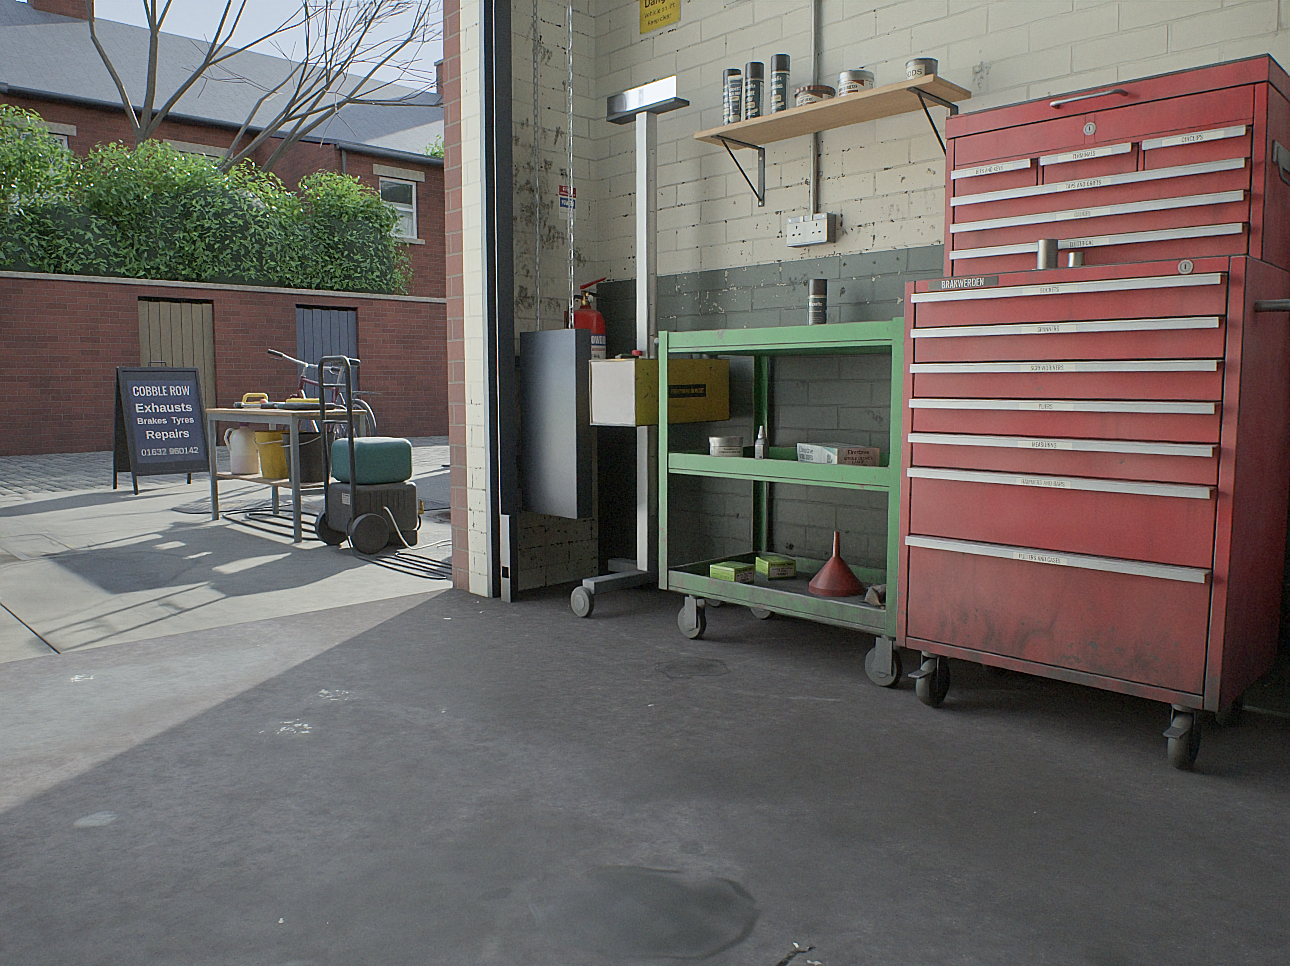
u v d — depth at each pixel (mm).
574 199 3492
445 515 5470
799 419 2973
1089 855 1475
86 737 1981
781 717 2124
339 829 1579
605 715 2141
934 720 2096
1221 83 1758
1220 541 1689
